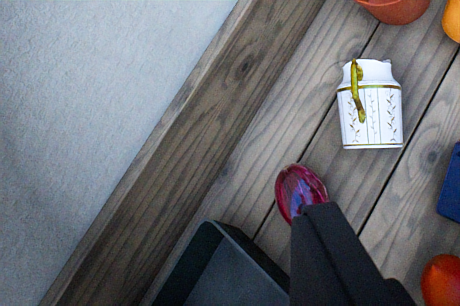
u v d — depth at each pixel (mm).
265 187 502
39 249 384
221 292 469
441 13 505
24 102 319
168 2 391
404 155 456
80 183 392
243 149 534
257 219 490
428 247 413
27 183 348
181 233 516
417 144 455
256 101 535
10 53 297
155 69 411
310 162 493
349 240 57
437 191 429
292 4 514
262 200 497
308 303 58
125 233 433
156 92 424
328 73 531
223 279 474
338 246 56
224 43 441
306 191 424
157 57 407
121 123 403
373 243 433
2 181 330
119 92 387
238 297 459
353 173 469
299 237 62
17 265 372
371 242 434
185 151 459
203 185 513
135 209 431
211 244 482
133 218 434
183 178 475
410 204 434
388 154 463
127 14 361
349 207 456
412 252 416
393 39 515
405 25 516
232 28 443
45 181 361
